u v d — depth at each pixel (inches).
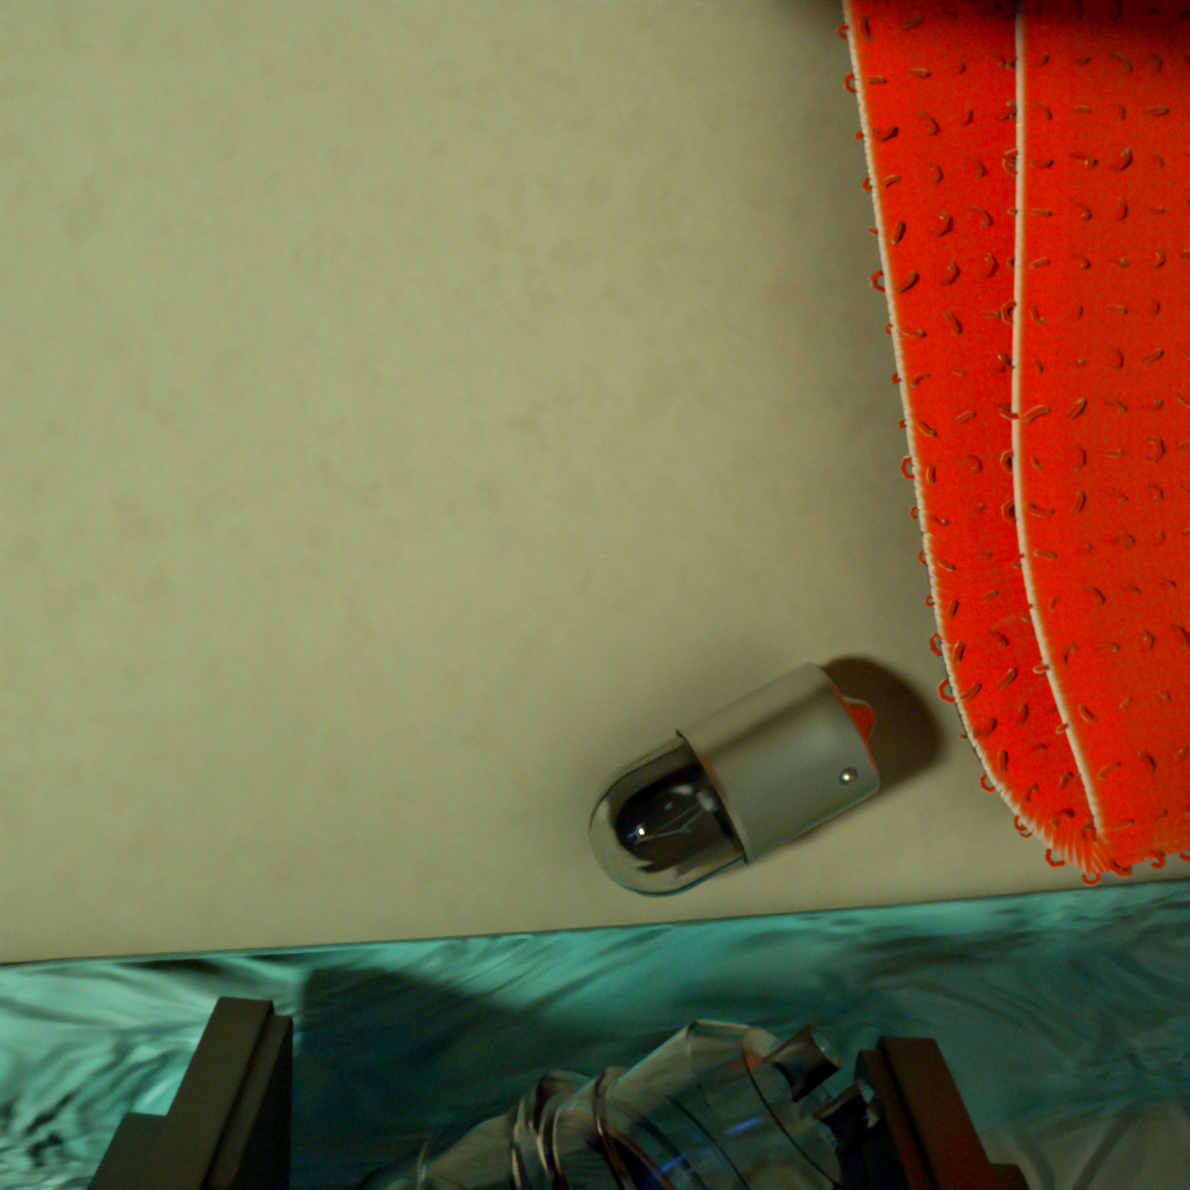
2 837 7.11
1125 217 7.29
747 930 8.08
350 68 7.10
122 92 6.85
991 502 7.53
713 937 8.03
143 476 7.08
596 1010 7.91
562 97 7.37
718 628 7.91
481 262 7.36
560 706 7.74
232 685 7.30
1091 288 7.28
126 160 6.89
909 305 7.29
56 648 7.07
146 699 7.21
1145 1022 8.85
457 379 7.40
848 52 7.71
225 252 7.05
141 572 7.13
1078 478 7.34
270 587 7.29
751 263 7.72
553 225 7.43
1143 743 7.13
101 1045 7.26
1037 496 7.29
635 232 7.54
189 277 7.03
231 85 6.97
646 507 7.73
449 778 7.64
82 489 7.02
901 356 7.44
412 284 7.29
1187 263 7.41
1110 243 7.28
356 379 7.28
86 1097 7.27
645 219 7.55
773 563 7.95
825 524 7.99
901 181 7.21
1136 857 7.06
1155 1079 8.93
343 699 7.45
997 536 7.57
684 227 7.60
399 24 7.13
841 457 7.97
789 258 7.77
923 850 8.39
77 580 7.06
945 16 7.16
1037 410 7.22
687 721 7.93
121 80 6.84
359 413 7.30
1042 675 7.69
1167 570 7.43
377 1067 7.64
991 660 7.65
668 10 7.45
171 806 7.30
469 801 7.68
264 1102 6.26
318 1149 7.61
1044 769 7.55
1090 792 7.15
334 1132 7.62
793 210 7.74
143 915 7.33
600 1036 7.94
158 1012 7.32
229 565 7.23
